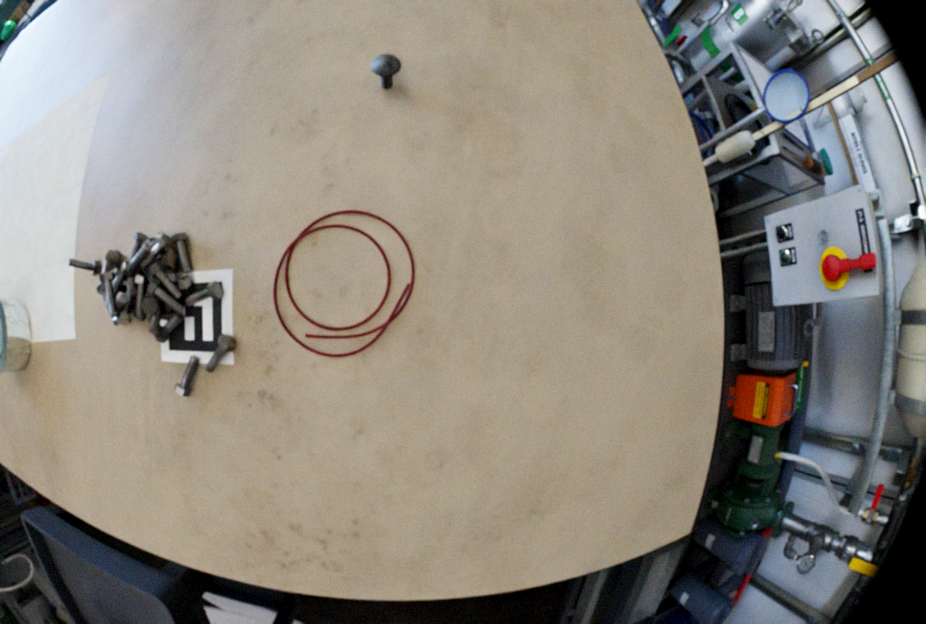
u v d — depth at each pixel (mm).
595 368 312
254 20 348
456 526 300
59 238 325
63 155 336
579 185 327
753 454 511
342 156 329
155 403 309
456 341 315
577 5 353
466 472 305
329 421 309
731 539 479
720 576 613
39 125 344
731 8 425
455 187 327
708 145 595
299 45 343
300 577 293
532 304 318
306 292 319
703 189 329
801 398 503
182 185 328
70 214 327
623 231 324
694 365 311
